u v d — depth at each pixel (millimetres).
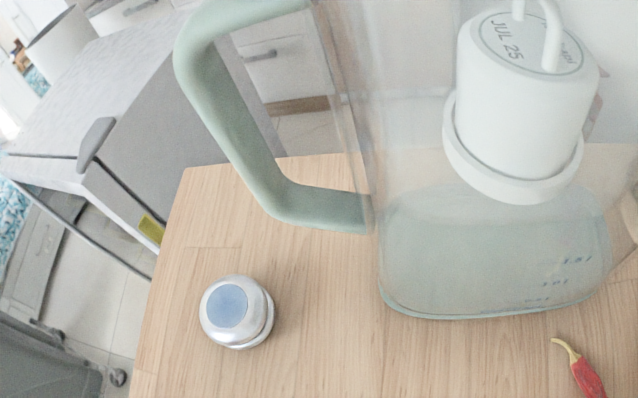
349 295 262
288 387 235
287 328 260
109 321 1293
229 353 259
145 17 1158
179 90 589
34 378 726
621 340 176
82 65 692
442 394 206
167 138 582
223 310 241
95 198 455
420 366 221
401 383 218
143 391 254
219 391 243
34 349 764
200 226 332
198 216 339
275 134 959
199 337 272
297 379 237
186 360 263
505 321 219
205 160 694
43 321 1384
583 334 192
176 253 323
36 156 548
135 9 1091
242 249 307
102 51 690
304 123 1588
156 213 583
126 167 503
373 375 226
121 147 487
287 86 1464
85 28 854
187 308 289
